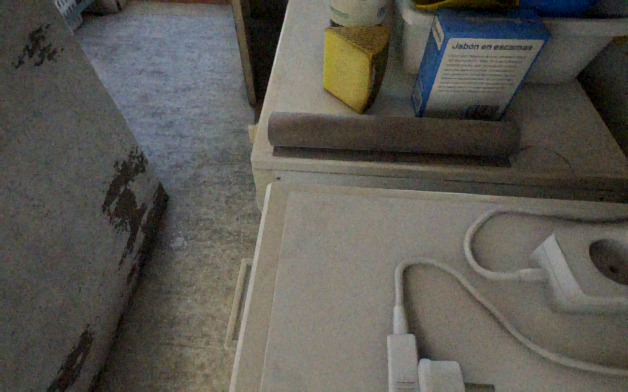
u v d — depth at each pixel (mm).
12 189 759
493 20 472
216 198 1524
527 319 281
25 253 803
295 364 261
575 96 632
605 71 793
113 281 1150
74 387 997
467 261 308
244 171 1616
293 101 618
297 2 840
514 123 512
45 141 838
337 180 571
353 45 518
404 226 332
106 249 1102
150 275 1312
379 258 313
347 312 284
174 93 1950
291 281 300
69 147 915
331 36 545
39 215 835
